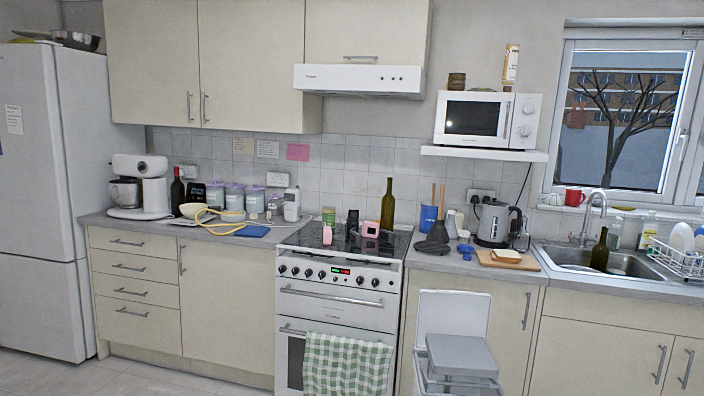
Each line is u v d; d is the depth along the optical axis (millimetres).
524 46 1936
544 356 1648
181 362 2225
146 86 2131
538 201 2160
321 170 2312
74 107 2014
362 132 2216
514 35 1937
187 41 2021
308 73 1758
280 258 1768
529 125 1676
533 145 1688
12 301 2212
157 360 2266
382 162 2214
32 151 1964
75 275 2113
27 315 2205
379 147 2202
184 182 2558
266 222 2150
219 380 2170
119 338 2217
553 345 1629
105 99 2191
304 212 2392
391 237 1859
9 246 2134
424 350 1570
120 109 2200
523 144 1697
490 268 1614
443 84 2062
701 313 1471
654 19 1813
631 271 1868
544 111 1971
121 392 2040
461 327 1571
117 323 2199
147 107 2155
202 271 1988
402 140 2163
